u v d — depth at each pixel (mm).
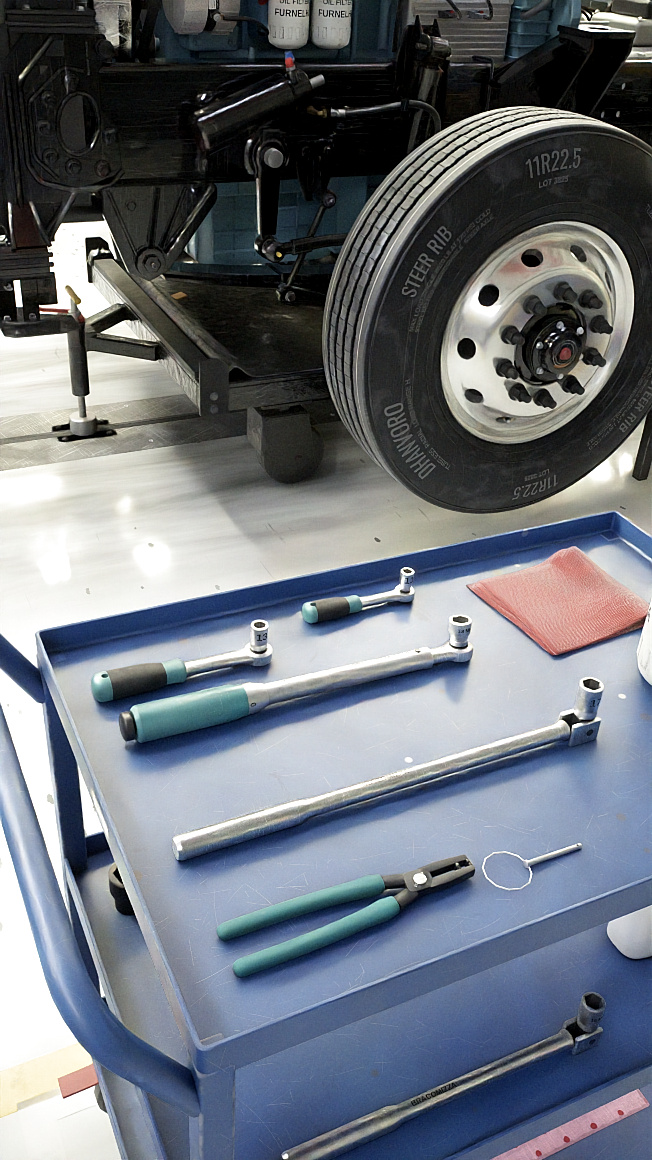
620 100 3295
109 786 1007
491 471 2875
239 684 1095
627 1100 1483
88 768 984
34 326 2687
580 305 2659
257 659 1163
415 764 1056
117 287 3611
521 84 3108
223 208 3180
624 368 2901
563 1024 1174
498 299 2574
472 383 2691
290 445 3221
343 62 2875
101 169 2694
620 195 2578
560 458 2962
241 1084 1117
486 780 1042
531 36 3164
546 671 1196
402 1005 1207
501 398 2715
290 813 962
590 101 3205
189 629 1226
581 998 1228
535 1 3112
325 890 897
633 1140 1436
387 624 1256
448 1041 1173
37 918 759
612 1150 1423
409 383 2599
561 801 1024
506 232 2504
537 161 2430
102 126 2660
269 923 876
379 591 1315
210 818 979
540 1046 1150
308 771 1039
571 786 1042
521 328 2623
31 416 3639
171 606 1217
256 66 2770
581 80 3186
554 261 2586
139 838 954
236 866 933
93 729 1073
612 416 2963
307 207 3286
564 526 1434
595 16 3698
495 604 1299
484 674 1185
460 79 3030
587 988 1240
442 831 982
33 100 2557
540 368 2663
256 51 2870
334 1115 1095
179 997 787
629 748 1094
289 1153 1038
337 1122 1089
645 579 1374
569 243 2627
